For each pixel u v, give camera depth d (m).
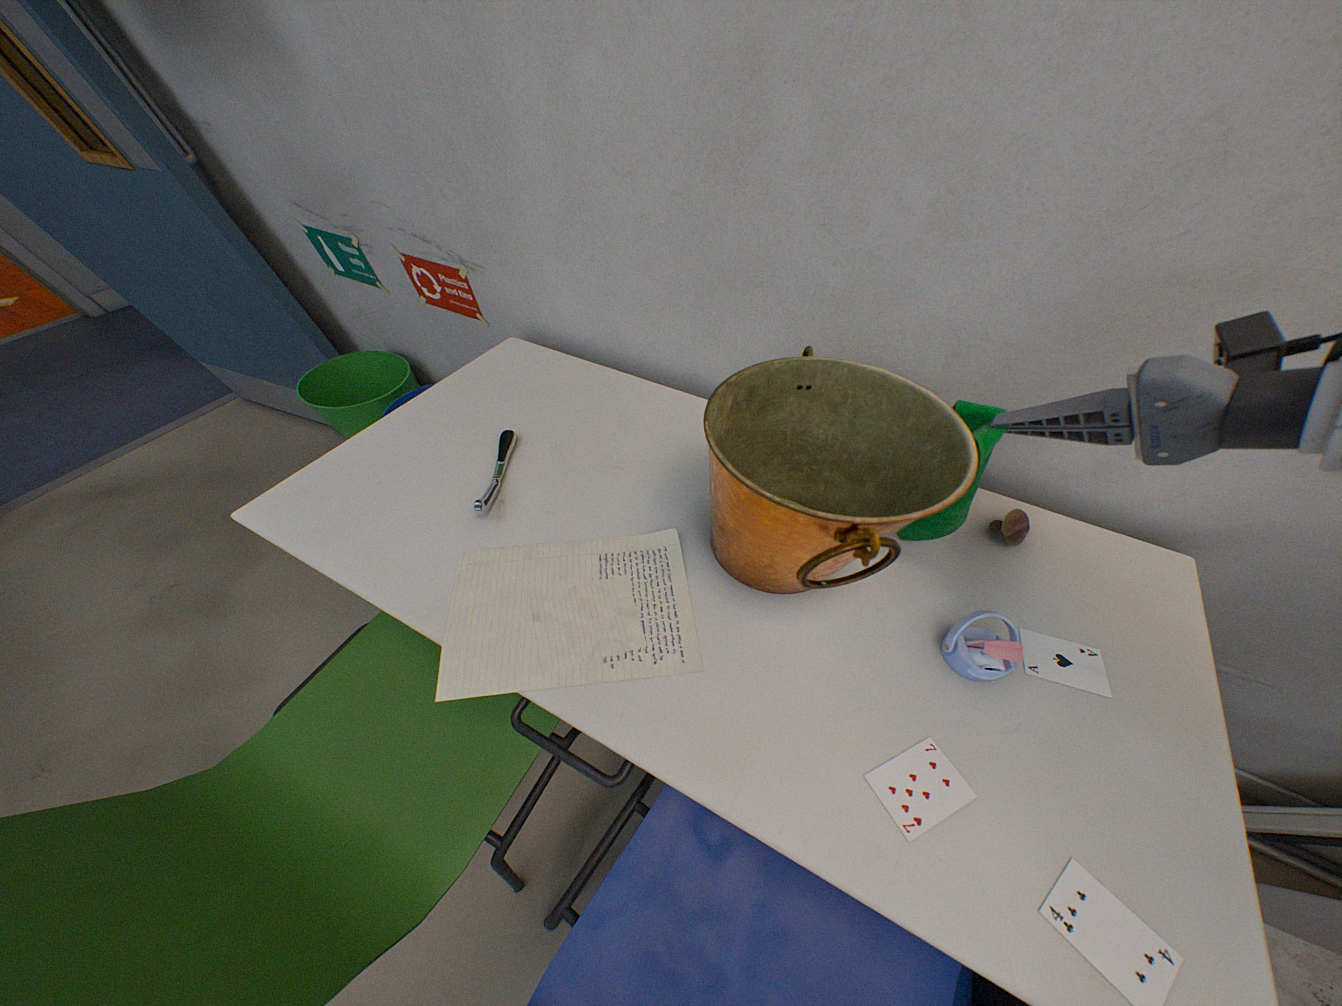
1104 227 0.395
